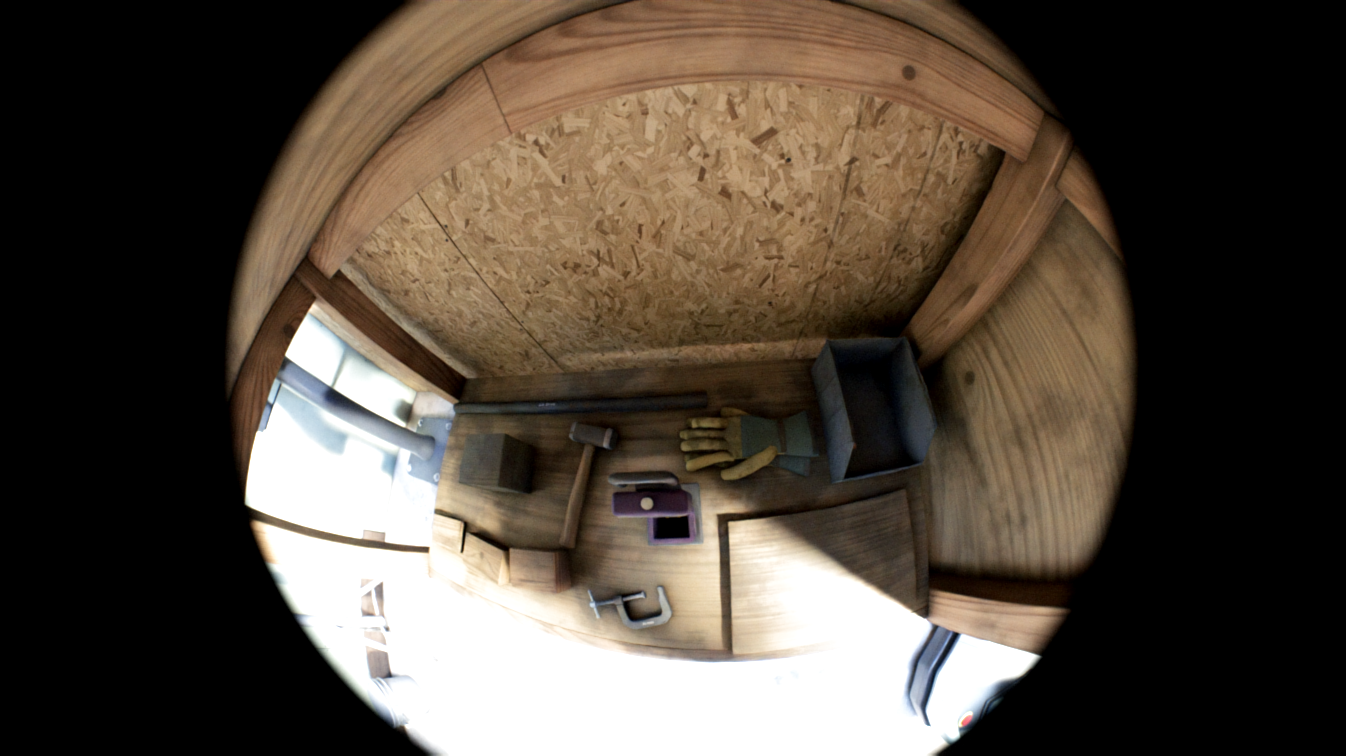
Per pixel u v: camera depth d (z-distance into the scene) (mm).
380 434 615
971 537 298
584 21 99
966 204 267
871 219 354
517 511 534
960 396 402
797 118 240
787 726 300
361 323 375
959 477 379
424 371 592
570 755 249
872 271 452
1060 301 139
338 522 447
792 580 391
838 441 462
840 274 471
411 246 363
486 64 110
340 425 583
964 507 344
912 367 454
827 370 515
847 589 357
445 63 69
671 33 118
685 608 404
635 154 298
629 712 379
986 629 126
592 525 508
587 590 436
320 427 473
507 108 158
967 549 298
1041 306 180
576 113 238
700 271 490
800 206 358
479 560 440
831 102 210
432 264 416
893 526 397
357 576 222
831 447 495
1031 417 208
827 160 284
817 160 287
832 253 430
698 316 604
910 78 106
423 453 810
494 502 549
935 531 419
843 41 100
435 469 810
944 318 373
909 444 458
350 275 368
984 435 322
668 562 456
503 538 501
